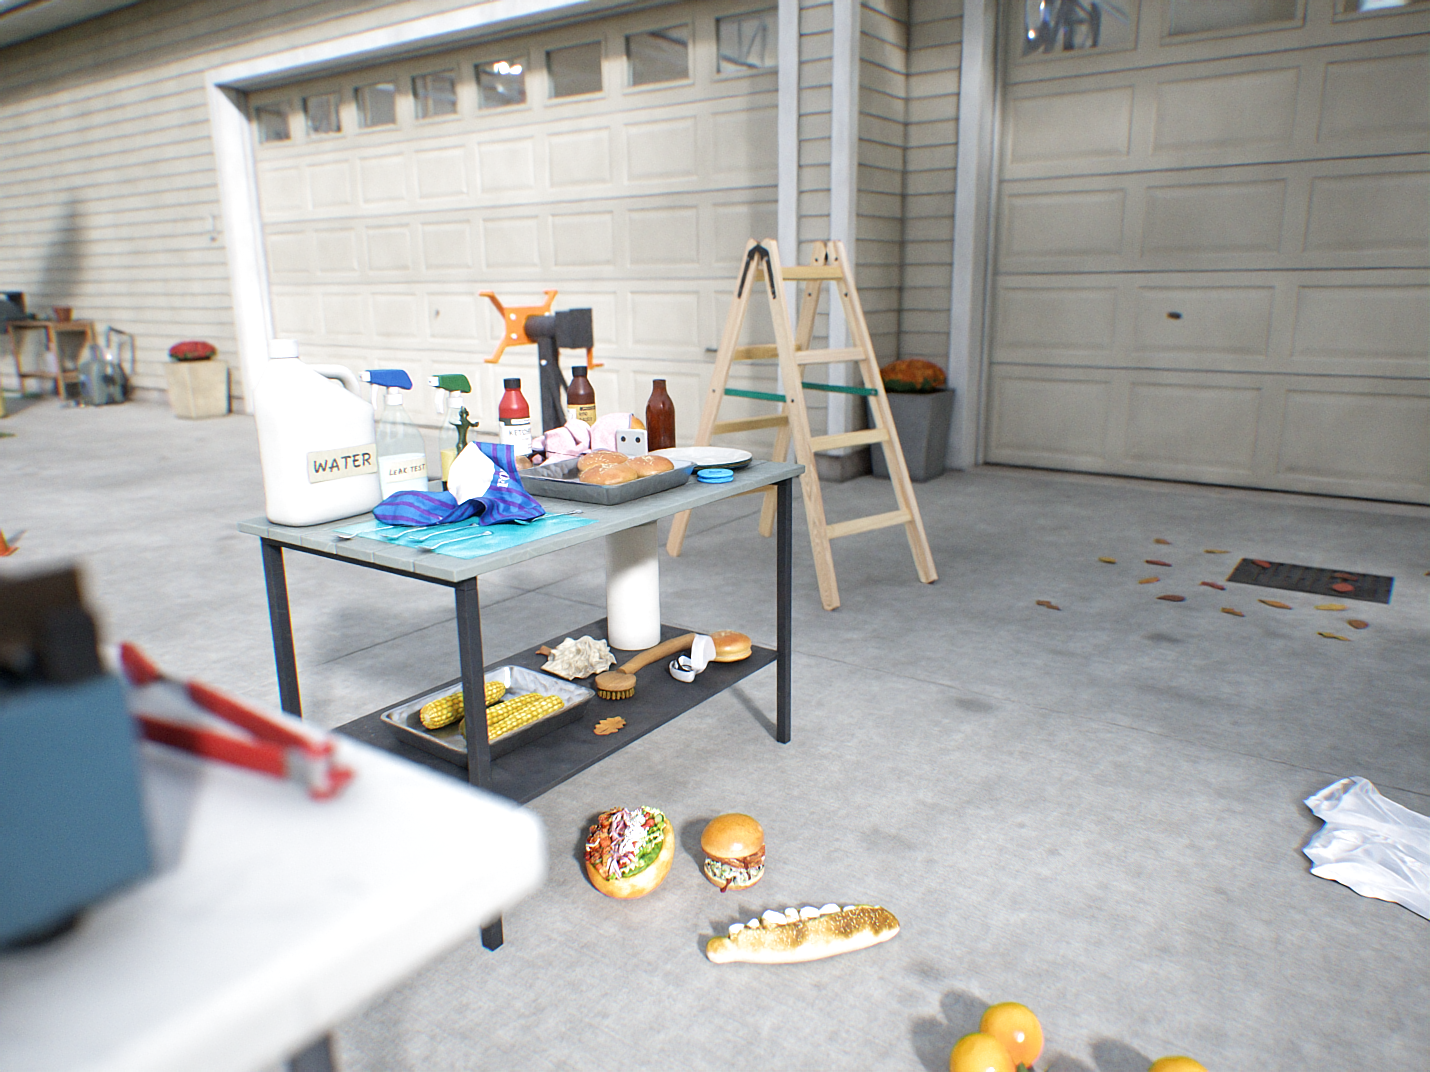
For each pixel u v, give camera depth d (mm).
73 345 9622
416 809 512
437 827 495
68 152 8918
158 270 8447
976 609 3121
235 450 6344
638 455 2053
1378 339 4356
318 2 6602
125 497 4970
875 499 4687
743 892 1697
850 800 1991
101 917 428
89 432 7227
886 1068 1315
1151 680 2558
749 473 2030
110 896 443
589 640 2158
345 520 1674
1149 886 1698
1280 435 4647
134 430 7296
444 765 1701
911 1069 1313
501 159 6267
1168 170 4703
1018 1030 1284
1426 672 2584
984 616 3056
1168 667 2640
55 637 375
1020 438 5353
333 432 1640
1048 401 5227
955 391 5245
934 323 5257
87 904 397
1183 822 1894
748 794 2020
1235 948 1539
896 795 2008
